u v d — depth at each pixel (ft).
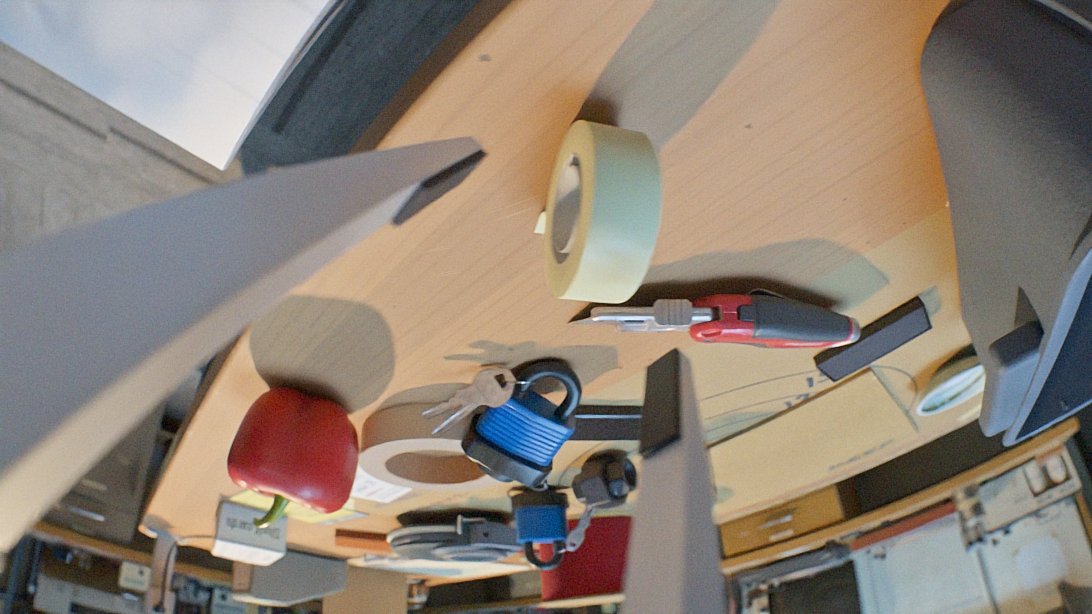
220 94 0.405
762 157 0.547
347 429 0.887
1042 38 0.264
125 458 4.914
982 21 0.321
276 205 0.165
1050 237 0.278
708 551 0.239
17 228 3.424
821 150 0.537
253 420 0.794
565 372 0.867
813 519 4.922
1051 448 3.313
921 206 0.617
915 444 1.797
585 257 0.415
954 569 4.750
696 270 0.714
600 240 0.408
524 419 0.877
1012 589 4.017
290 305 0.705
